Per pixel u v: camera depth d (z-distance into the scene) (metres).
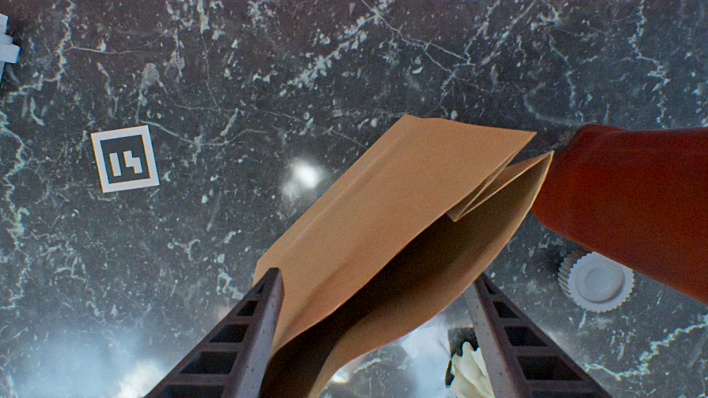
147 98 0.341
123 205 0.354
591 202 0.245
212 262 0.356
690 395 0.344
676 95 0.315
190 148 0.344
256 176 0.343
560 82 0.319
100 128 0.346
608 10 0.310
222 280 0.357
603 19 0.311
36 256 0.365
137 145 0.346
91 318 0.370
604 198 0.233
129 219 0.355
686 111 0.316
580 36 0.313
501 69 0.320
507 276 0.341
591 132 0.291
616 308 0.339
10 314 0.374
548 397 0.107
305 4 0.323
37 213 0.360
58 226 0.360
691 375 0.342
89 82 0.342
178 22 0.331
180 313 0.364
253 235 0.350
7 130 0.352
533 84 0.320
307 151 0.338
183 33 0.332
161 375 0.373
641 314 0.338
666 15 0.308
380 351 0.357
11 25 0.340
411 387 0.359
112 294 0.366
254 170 0.343
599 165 0.244
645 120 0.318
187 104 0.339
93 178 0.353
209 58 0.333
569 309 0.341
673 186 0.182
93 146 0.349
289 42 0.328
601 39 0.313
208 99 0.338
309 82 0.331
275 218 0.347
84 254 0.362
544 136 0.325
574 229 0.264
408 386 0.359
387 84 0.327
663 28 0.309
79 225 0.359
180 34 0.332
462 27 0.318
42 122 0.349
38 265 0.366
